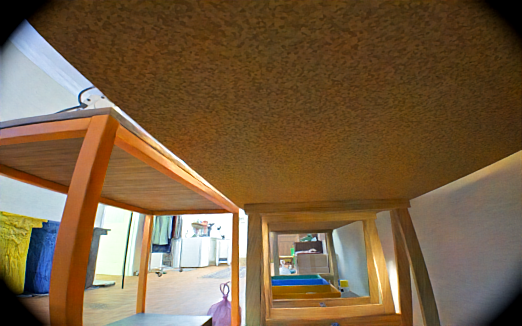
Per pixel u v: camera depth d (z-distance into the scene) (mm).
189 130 357
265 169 543
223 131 363
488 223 580
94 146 300
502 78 243
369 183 688
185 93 271
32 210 2299
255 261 823
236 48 210
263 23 185
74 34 181
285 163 507
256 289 767
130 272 3857
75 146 419
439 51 211
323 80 256
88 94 3098
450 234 742
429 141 413
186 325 727
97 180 293
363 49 213
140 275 1016
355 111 317
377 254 1148
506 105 297
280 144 413
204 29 189
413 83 260
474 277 617
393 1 163
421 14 173
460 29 184
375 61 228
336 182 668
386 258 1275
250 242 865
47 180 620
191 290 2619
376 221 1415
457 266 699
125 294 2247
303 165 522
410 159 501
